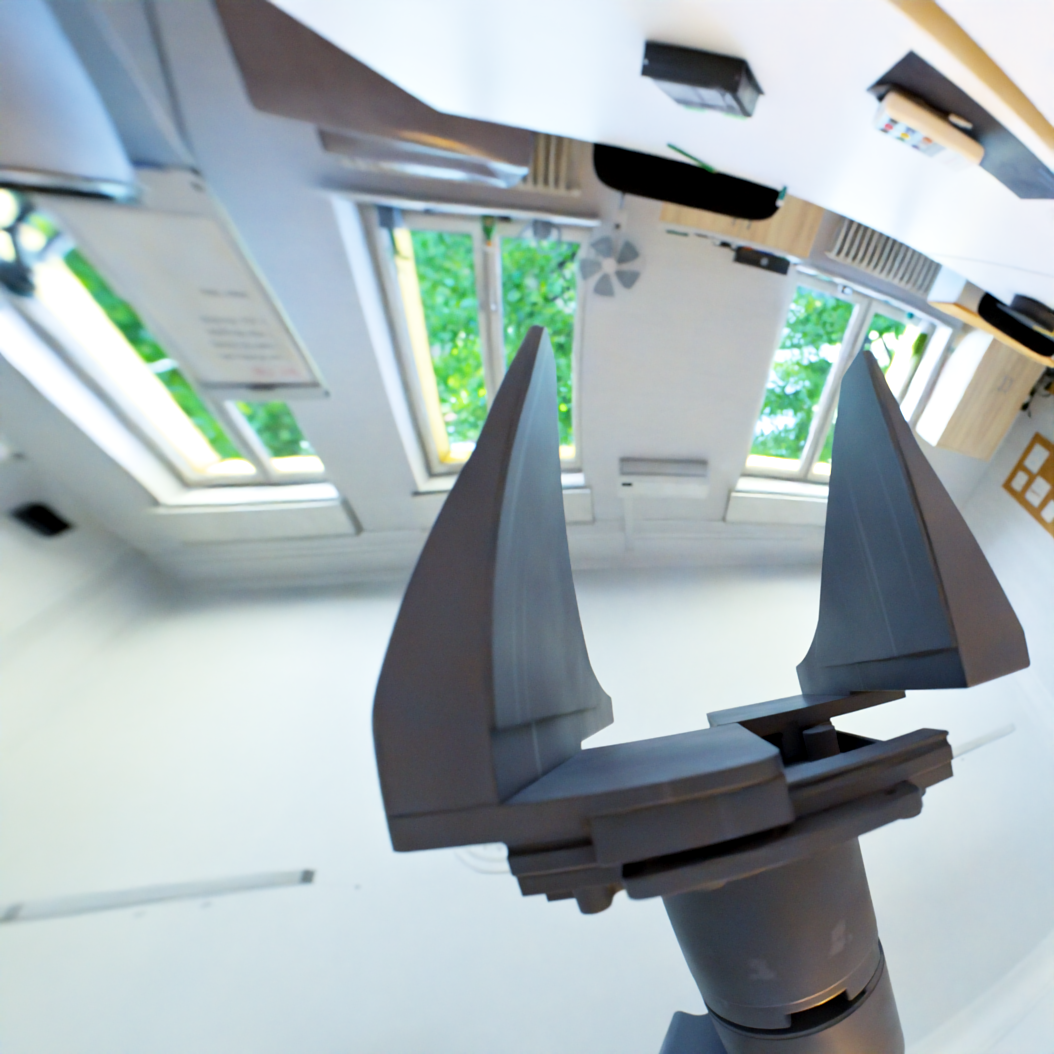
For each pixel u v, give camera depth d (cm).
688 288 191.1
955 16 9.6
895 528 7.7
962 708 357.1
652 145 40.0
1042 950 203.9
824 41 13.5
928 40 11.5
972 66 12.8
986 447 351.9
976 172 27.6
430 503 195.5
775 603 365.3
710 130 32.5
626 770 5.1
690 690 271.5
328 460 133.8
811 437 347.9
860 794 6.1
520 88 20.6
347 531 164.6
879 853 235.0
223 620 108.0
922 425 339.7
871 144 28.9
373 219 80.5
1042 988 170.1
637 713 242.5
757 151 38.6
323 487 147.6
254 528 116.9
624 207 135.0
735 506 339.4
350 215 70.9
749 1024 5.8
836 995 6.9
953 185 33.3
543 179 99.9
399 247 93.3
